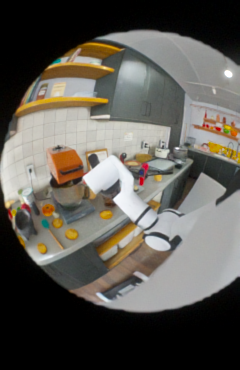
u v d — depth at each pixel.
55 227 0.435
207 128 3.168
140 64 0.723
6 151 0.236
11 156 0.327
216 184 1.378
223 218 0.079
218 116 2.842
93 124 0.980
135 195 0.343
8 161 0.293
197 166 3.317
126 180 0.338
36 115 0.459
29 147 0.504
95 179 0.311
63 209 0.539
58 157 0.438
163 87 1.157
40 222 0.412
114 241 0.762
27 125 0.415
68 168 0.444
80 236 0.453
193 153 3.283
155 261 1.088
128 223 0.971
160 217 0.348
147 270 0.953
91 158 0.338
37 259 0.151
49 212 0.497
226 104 2.300
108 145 1.231
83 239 0.442
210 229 0.078
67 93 0.618
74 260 0.417
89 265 0.539
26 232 0.209
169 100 1.375
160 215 0.362
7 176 0.291
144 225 0.320
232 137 2.878
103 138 1.143
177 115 1.666
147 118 1.115
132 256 1.140
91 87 0.778
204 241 0.067
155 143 2.061
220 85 1.349
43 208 0.496
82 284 0.460
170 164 1.502
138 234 1.349
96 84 0.772
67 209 0.550
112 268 0.841
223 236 0.056
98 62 0.527
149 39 0.498
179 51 0.713
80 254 0.459
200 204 1.519
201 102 3.152
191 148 3.330
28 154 0.511
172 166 1.450
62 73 0.390
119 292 0.318
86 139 0.978
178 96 1.557
